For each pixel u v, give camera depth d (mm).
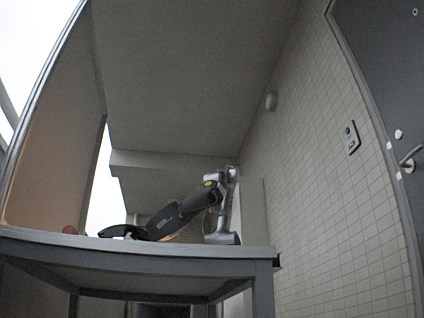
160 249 650
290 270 1774
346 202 1263
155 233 884
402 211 900
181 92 2658
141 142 3317
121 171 3424
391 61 977
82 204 1513
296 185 1836
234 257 662
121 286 1138
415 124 853
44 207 1003
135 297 1292
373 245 1024
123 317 3988
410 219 842
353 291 1095
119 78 2500
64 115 1159
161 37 2150
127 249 639
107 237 703
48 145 1017
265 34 2115
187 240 5025
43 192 991
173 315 2267
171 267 641
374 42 1080
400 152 931
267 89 2561
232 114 2912
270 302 623
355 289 1085
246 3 1895
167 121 3007
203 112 2890
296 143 1886
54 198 1104
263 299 626
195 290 1163
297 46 1924
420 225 788
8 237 607
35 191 921
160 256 652
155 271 632
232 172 1254
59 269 903
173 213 922
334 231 1335
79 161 1424
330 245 1353
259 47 2223
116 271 625
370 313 945
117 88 2602
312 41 1690
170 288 1122
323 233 1437
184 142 3317
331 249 1338
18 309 882
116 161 3333
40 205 965
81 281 1106
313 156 1636
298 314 1560
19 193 801
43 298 1140
